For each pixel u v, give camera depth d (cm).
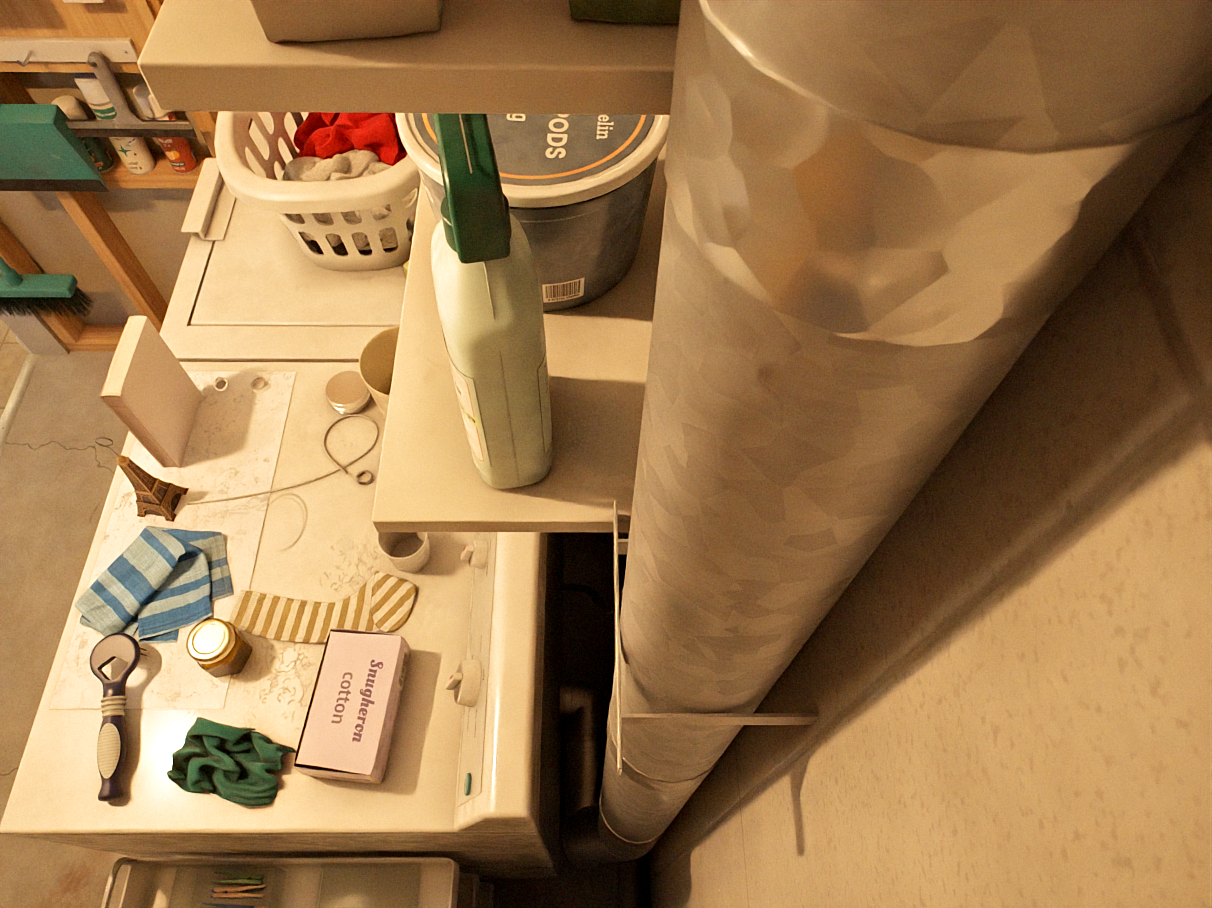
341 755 96.6
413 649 108.9
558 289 60.7
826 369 19.0
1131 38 11.8
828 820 44.7
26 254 220.3
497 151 53.4
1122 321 20.2
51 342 239.8
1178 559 18.3
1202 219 17.6
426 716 104.7
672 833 124.9
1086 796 21.6
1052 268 16.1
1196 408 17.8
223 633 102.8
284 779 100.8
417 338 61.9
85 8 153.8
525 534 102.1
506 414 47.6
